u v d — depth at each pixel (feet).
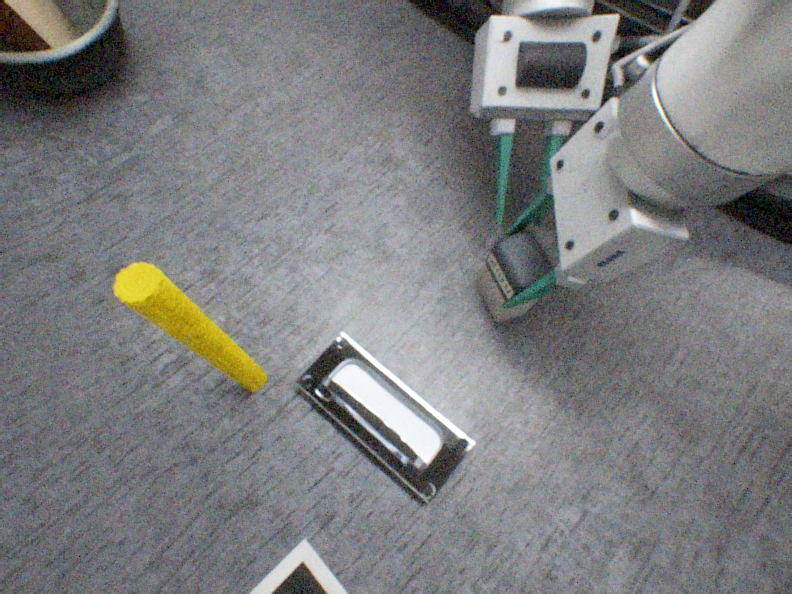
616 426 1.227
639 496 1.159
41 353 1.266
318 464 1.168
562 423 1.226
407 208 1.491
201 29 1.794
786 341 1.338
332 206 1.486
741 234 1.480
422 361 1.284
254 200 1.486
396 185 1.526
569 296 1.378
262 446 1.182
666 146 0.640
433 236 1.451
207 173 1.524
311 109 1.649
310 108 1.651
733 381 1.286
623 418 1.236
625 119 0.687
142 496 1.129
